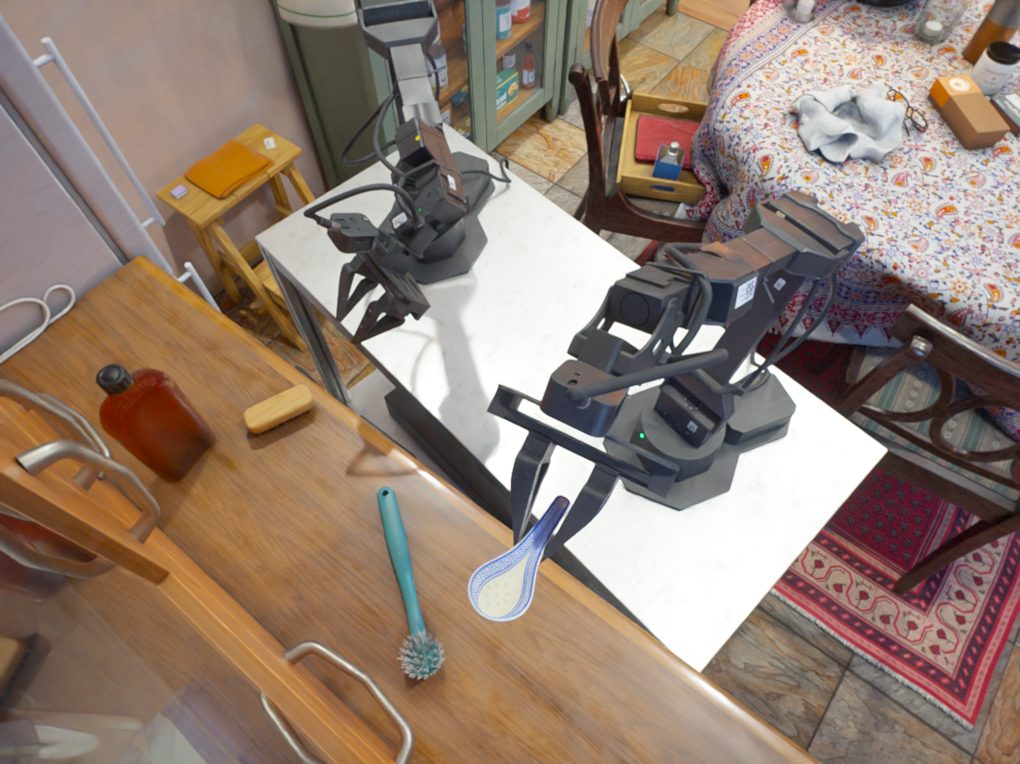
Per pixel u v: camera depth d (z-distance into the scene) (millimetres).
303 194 1939
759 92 1533
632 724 749
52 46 880
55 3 1392
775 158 1420
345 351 2089
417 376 1118
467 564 840
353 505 880
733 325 848
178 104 1734
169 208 1880
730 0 3041
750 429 1006
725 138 1521
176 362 994
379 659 785
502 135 2372
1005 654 1636
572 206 2400
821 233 685
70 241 1003
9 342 1011
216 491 891
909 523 1797
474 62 2012
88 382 977
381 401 1828
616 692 766
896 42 1643
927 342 1085
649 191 1742
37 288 1001
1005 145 1455
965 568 1736
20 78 835
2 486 397
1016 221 1343
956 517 1805
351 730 606
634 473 490
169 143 1772
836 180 1397
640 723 750
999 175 1409
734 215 1556
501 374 1120
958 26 1675
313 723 526
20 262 959
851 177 1407
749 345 842
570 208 2395
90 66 1512
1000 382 1087
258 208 2147
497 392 520
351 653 788
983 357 1060
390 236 809
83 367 990
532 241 1268
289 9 1511
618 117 1975
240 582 830
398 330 1166
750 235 644
